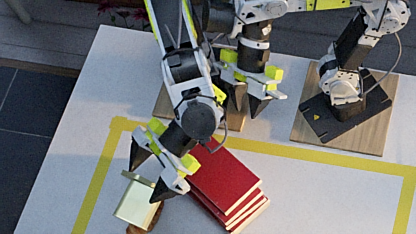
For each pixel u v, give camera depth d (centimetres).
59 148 154.5
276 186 149.5
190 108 105.7
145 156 121.6
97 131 155.9
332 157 151.7
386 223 145.5
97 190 150.2
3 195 245.0
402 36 265.9
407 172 149.8
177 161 114.1
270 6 110.6
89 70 162.1
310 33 267.6
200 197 140.0
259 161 151.9
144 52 163.6
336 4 113.9
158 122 117.8
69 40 269.5
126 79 160.9
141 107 157.9
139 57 163.1
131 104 158.3
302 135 152.7
